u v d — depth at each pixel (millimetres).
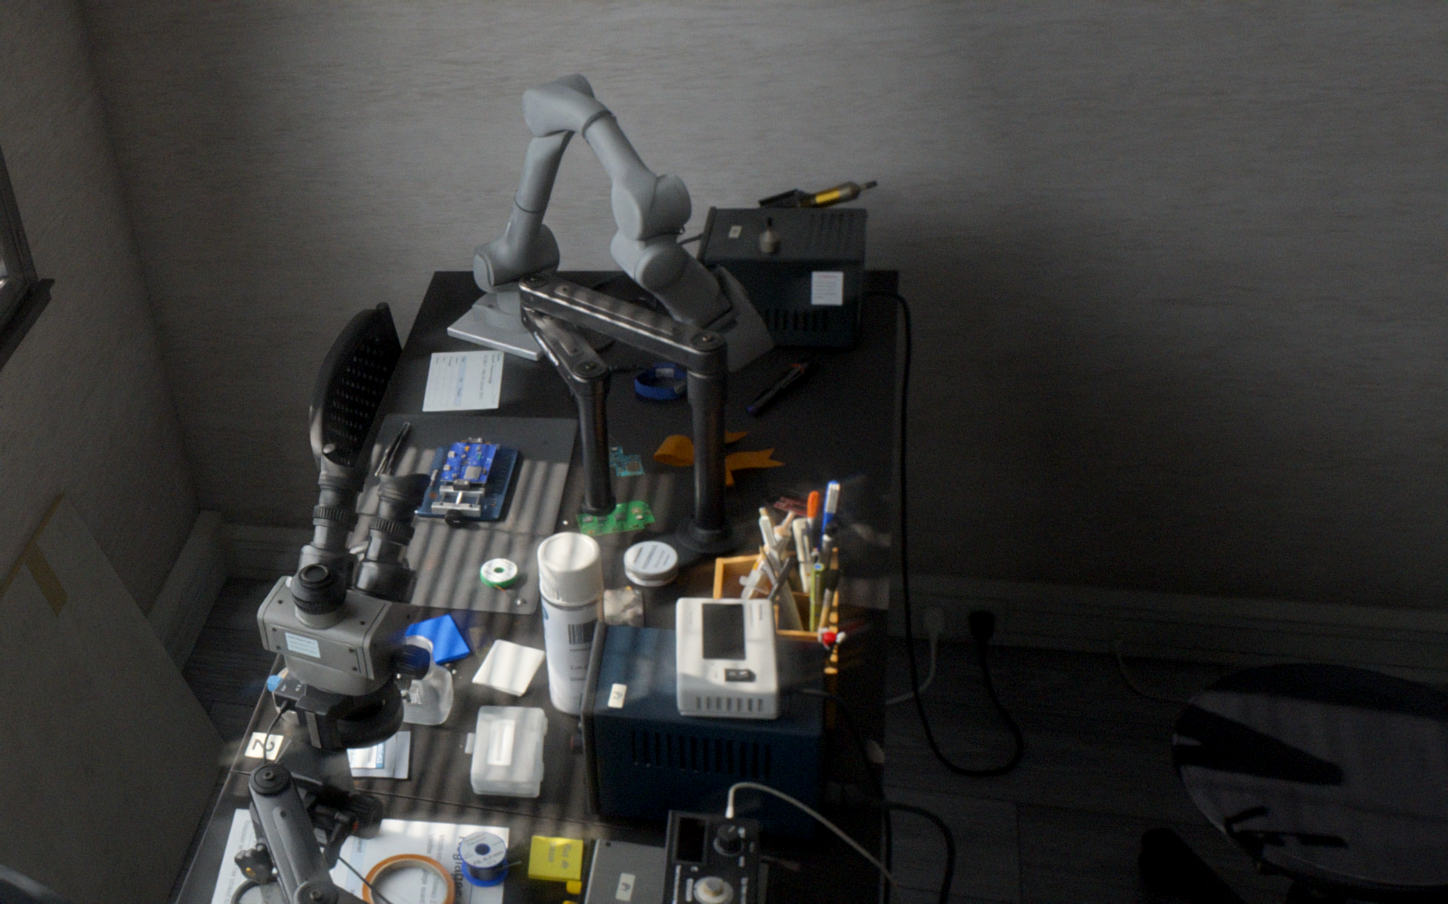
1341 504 2378
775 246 2203
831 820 1639
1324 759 1827
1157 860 2232
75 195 2720
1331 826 1762
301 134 2689
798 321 2232
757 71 2336
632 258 1984
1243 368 2317
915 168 2330
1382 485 2338
